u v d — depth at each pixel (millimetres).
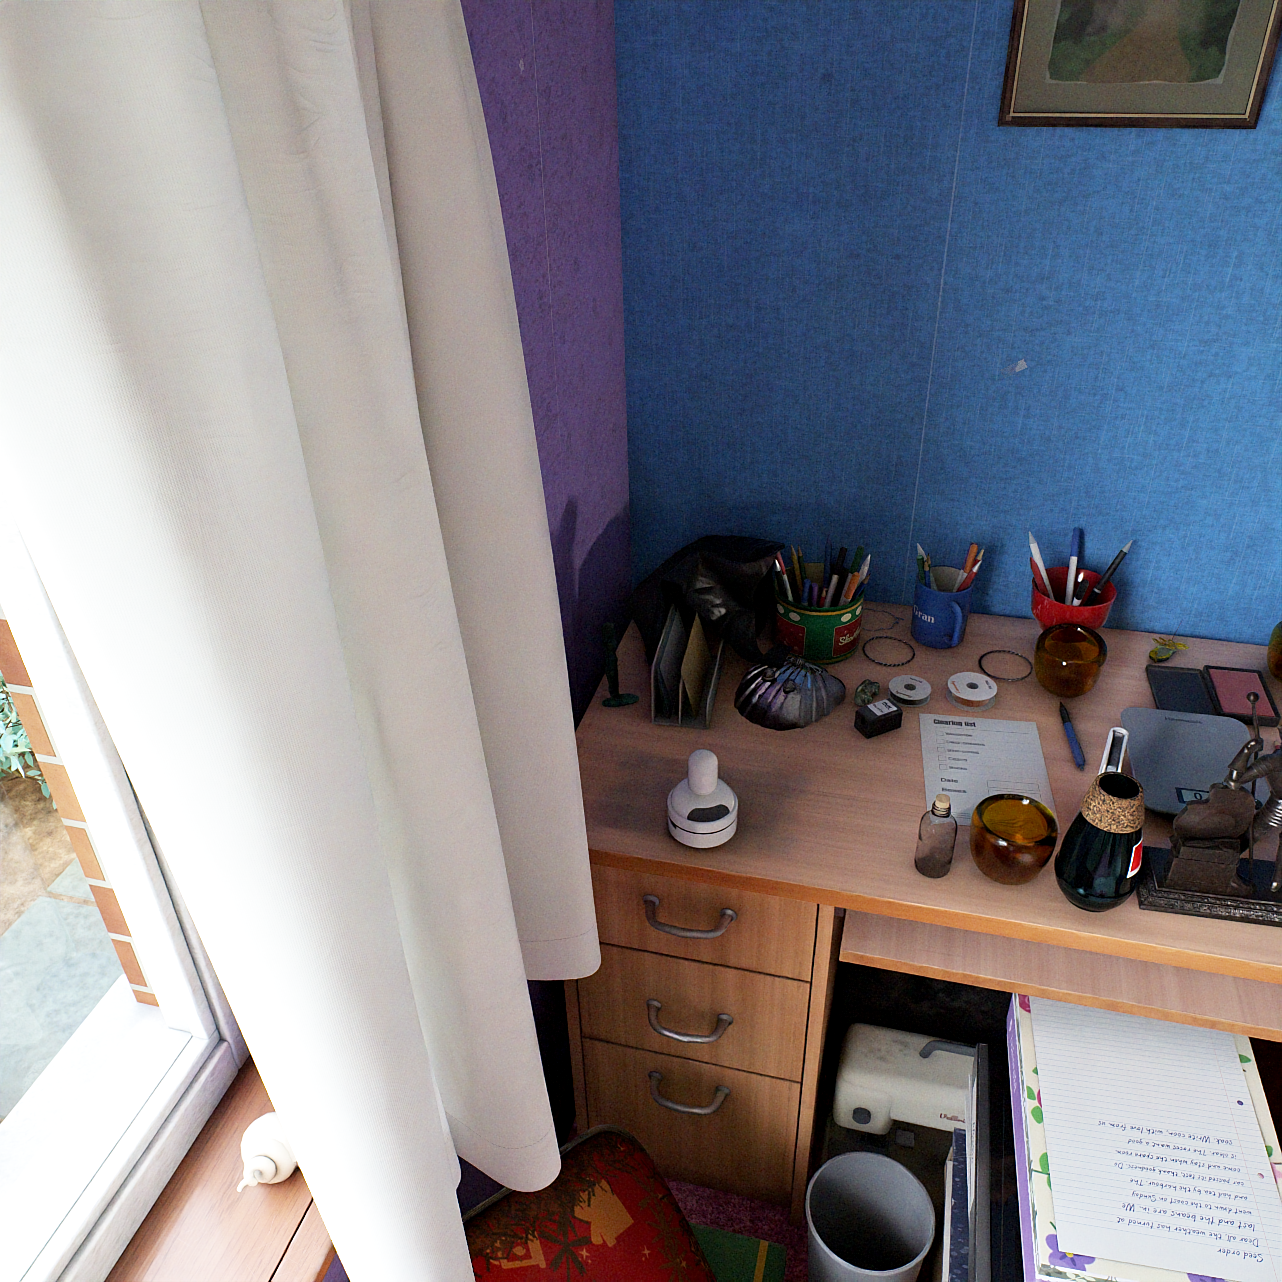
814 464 1637
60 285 432
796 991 1400
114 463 469
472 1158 1022
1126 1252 1026
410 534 646
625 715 1492
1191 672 1538
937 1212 1635
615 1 1375
